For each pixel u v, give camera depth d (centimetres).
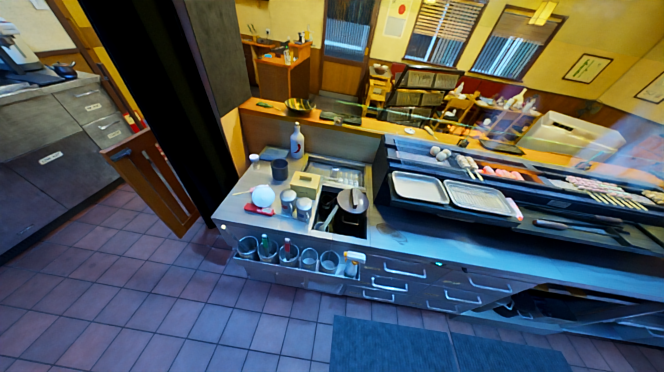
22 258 126.8
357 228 89.4
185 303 122.4
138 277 129.1
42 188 130.5
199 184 98.3
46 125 127.5
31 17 146.0
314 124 105.7
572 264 83.1
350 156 118.0
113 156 86.7
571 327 135.2
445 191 73.2
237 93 100.9
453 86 246.5
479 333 134.5
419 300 118.9
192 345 108.5
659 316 110.2
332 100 448.2
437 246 79.9
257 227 75.4
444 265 83.1
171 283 129.4
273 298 132.0
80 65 177.2
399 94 238.0
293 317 125.6
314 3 349.8
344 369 110.3
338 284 115.0
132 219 159.1
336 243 76.9
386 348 120.4
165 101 73.5
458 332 133.1
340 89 444.8
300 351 113.6
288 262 76.3
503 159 96.2
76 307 112.9
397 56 391.1
